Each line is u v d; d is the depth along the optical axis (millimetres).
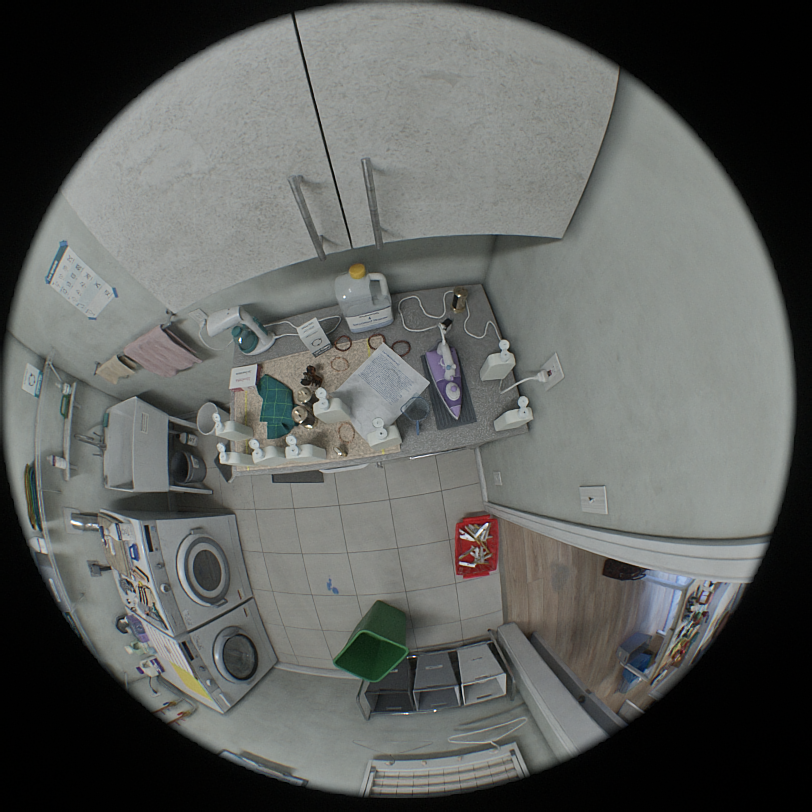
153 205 184
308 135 199
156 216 206
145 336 730
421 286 1018
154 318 748
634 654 733
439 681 856
